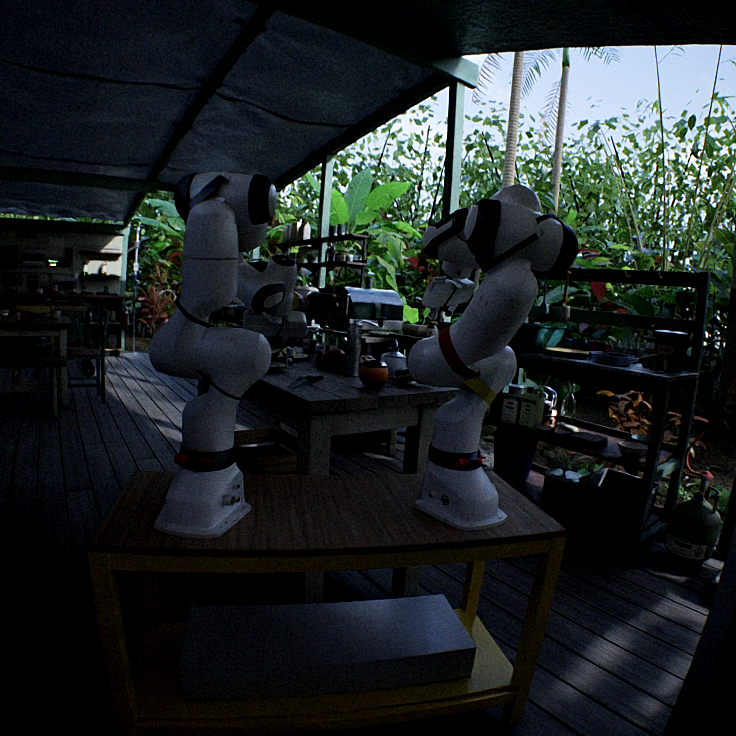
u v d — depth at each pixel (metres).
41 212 6.175
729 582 0.630
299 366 1.790
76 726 0.928
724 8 1.495
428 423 1.565
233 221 0.900
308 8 2.508
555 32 2.333
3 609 1.283
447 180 3.426
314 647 1.053
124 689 0.830
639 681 1.215
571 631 1.485
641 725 1.043
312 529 0.950
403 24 2.814
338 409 1.281
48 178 4.501
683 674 1.222
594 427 2.488
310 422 1.306
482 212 0.832
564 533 0.997
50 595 1.414
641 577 1.819
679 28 1.819
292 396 1.298
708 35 1.772
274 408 1.515
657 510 2.180
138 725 0.851
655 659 1.306
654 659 1.307
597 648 1.387
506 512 1.085
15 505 1.992
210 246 0.870
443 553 0.937
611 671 1.271
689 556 1.838
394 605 1.250
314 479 1.224
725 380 1.951
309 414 1.232
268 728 0.916
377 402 1.352
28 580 1.466
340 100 3.885
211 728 0.887
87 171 4.831
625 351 2.322
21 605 1.326
